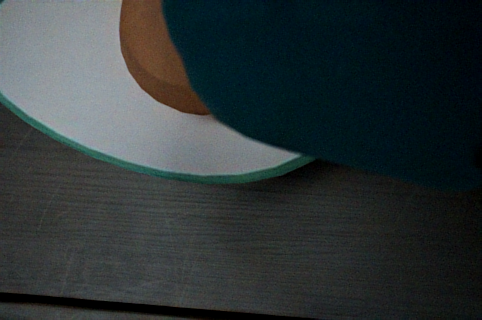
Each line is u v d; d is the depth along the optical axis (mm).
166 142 92
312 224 120
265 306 120
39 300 127
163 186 123
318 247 120
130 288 122
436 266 118
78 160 124
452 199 119
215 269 121
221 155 92
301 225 120
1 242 124
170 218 122
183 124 92
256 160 91
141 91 93
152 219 122
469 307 118
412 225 119
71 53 94
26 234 124
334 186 120
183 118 92
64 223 123
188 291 121
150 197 123
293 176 121
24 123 125
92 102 93
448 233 119
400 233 119
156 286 122
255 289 120
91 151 93
